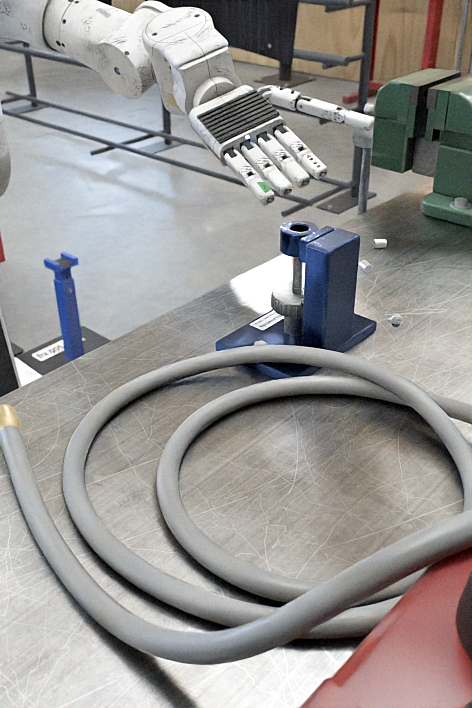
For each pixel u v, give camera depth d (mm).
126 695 373
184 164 3353
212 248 2862
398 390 556
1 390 1013
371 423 557
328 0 2674
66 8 929
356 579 310
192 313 700
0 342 996
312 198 3063
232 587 430
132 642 381
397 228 865
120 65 907
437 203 886
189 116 832
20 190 3408
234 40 3016
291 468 516
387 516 476
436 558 311
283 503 487
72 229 3026
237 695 373
